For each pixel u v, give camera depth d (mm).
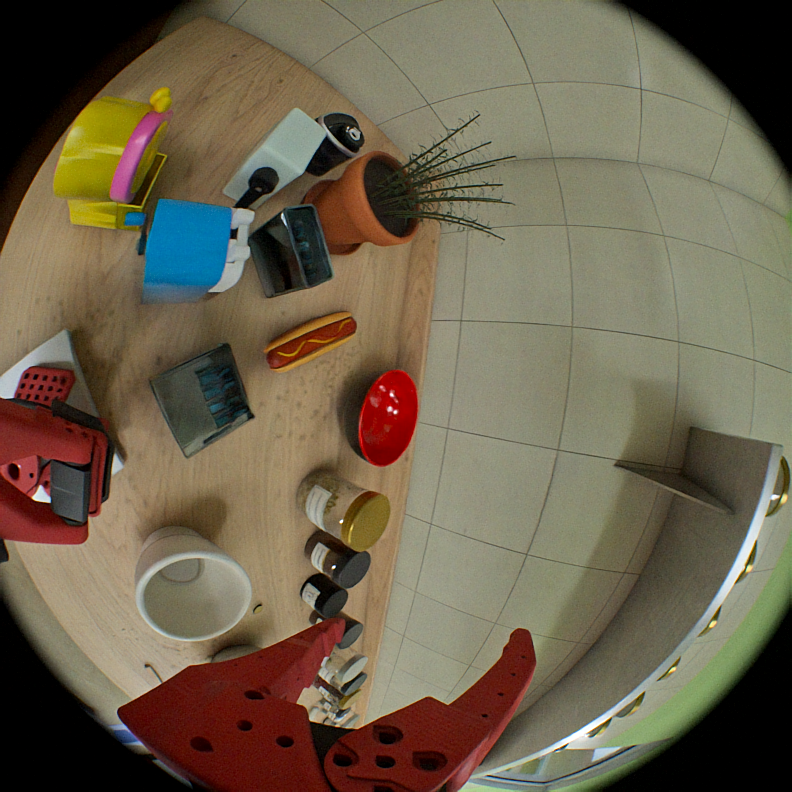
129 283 137
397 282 483
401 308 507
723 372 185
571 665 254
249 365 269
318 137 170
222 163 171
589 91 131
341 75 207
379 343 464
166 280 113
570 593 308
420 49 148
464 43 122
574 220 334
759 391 124
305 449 354
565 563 326
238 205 186
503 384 416
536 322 386
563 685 220
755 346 128
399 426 466
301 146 161
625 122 151
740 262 124
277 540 317
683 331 235
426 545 480
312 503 320
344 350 395
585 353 340
